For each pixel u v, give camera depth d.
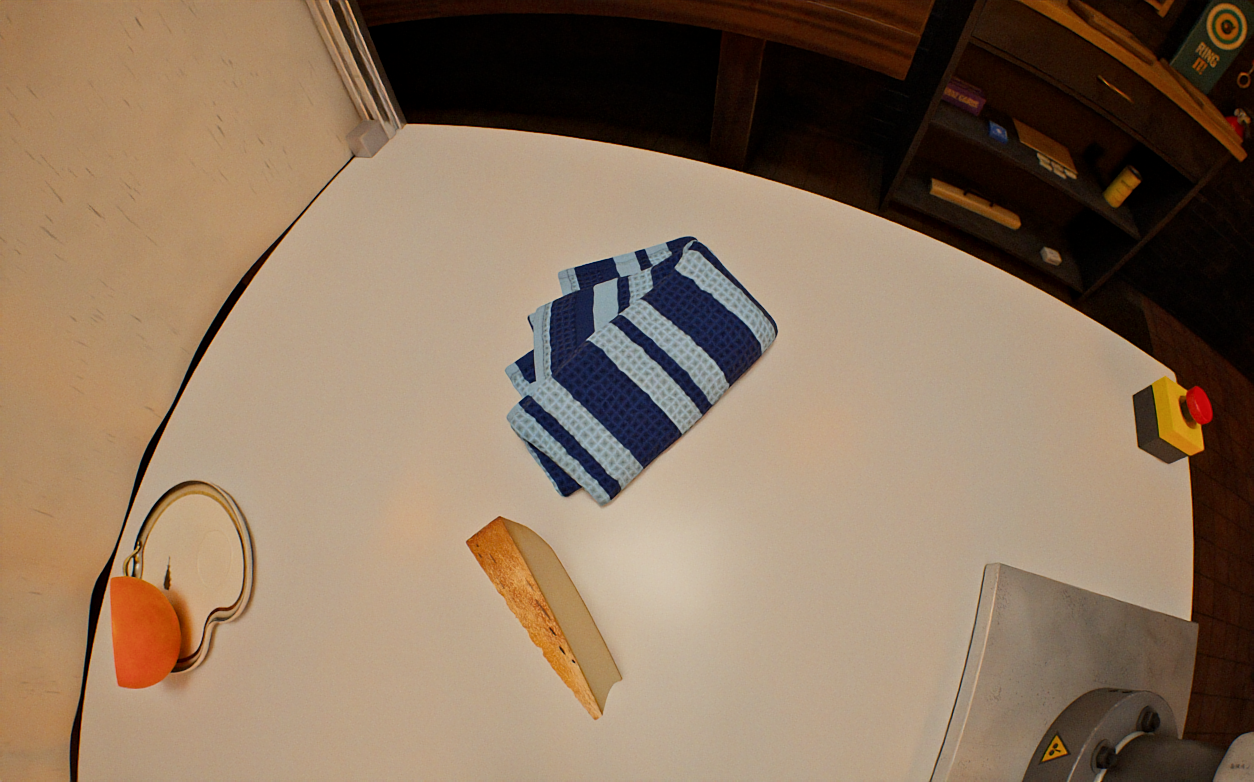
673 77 1.604
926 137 1.405
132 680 0.178
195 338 0.363
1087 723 0.202
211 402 0.344
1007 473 0.326
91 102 0.139
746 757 0.254
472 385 0.350
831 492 0.322
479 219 0.419
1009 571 0.279
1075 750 0.192
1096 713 0.203
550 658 0.179
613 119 1.633
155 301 0.297
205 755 0.219
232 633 0.266
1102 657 0.248
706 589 0.297
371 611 0.284
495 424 0.338
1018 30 0.690
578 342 0.329
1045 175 1.019
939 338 0.373
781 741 0.258
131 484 0.303
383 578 0.293
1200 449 0.280
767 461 0.330
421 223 0.420
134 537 0.286
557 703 0.267
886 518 0.314
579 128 1.609
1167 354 1.297
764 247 0.405
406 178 0.451
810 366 0.359
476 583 0.295
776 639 0.284
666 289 0.325
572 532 0.310
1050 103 1.018
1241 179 0.703
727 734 0.261
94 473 0.253
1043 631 0.261
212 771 0.214
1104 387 0.361
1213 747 0.112
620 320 0.315
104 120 0.161
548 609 0.187
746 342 0.324
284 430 0.334
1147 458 0.331
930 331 0.375
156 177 0.244
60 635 0.198
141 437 0.314
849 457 0.331
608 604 0.293
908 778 0.242
